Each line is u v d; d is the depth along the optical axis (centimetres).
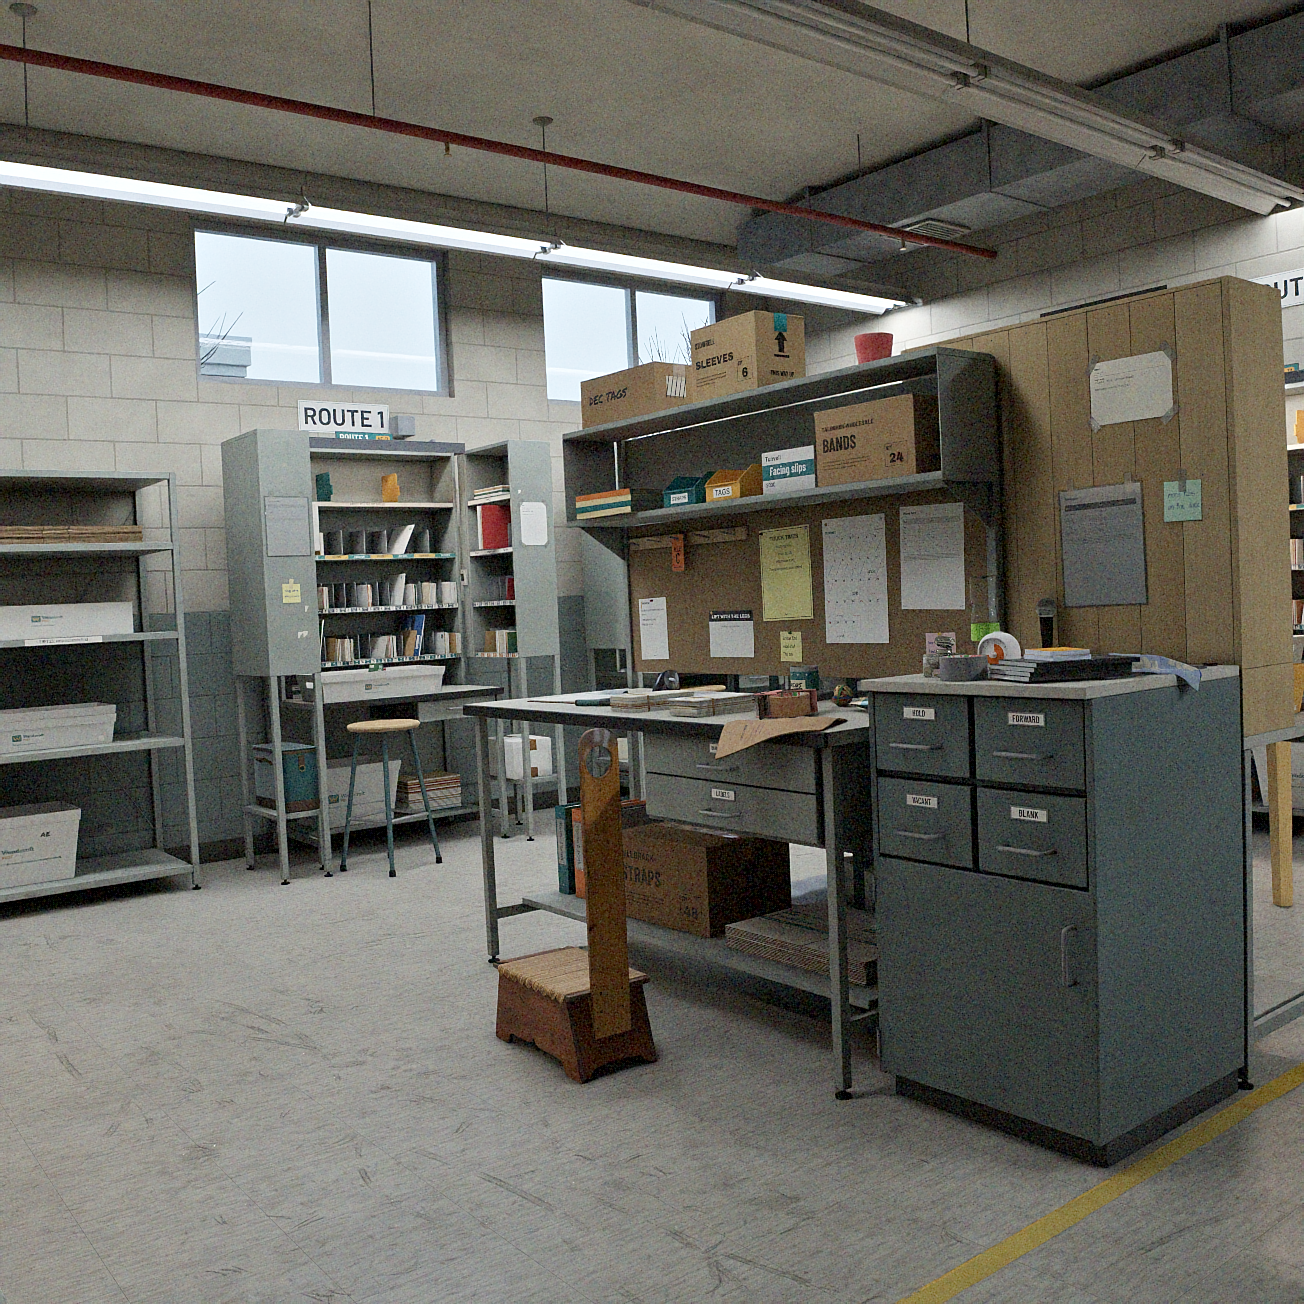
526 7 459.1
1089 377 295.0
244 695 603.7
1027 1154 249.8
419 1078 307.4
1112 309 288.8
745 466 389.2
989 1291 200.8
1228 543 270.4
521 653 611.0
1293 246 544.6
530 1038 319.3
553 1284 209.9
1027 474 310.5
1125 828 241.7
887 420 313.5
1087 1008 238.5
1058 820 241.6
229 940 447.5
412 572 657.8
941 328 703.2
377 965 408.6
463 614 677.7
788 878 372.3
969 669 260.3
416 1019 352.6
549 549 620.7
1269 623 277.4
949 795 262.6
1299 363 546.5
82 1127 283.0
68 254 551.9
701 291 788.3
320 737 547.7
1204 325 271.3
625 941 308.3
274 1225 234.0
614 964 306.5
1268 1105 265.2
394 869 545.4
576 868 408.1
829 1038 322.7
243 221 601.3
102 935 460.9
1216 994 264.7
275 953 427.8
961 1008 263.1
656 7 336.8
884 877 278.4
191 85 406.5
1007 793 250.8
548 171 640.2
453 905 487.8
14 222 537.7
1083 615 300.4
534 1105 287.8
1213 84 498.2
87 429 558.1
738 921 359.2
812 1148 258.3
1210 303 269.8
